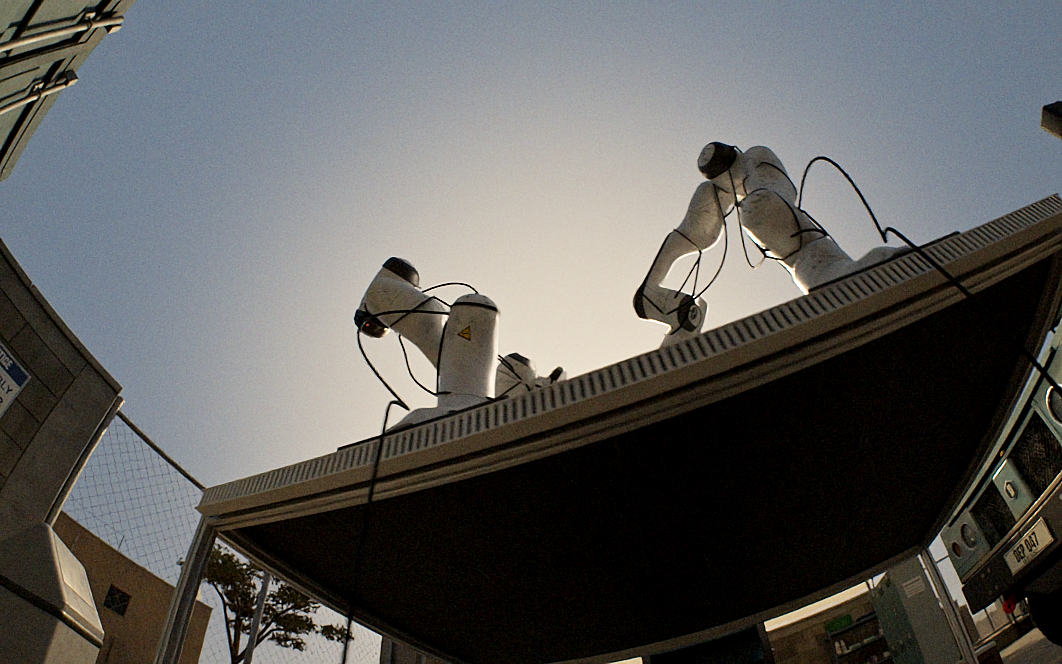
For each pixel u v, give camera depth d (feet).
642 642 4.333
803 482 2.454
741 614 4.082
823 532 2.982
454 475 2.017
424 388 3.107
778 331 1.597
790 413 2.032
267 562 2.694
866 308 1.537
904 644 12.459
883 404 2.058
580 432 1.856
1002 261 1.383
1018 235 1.295
